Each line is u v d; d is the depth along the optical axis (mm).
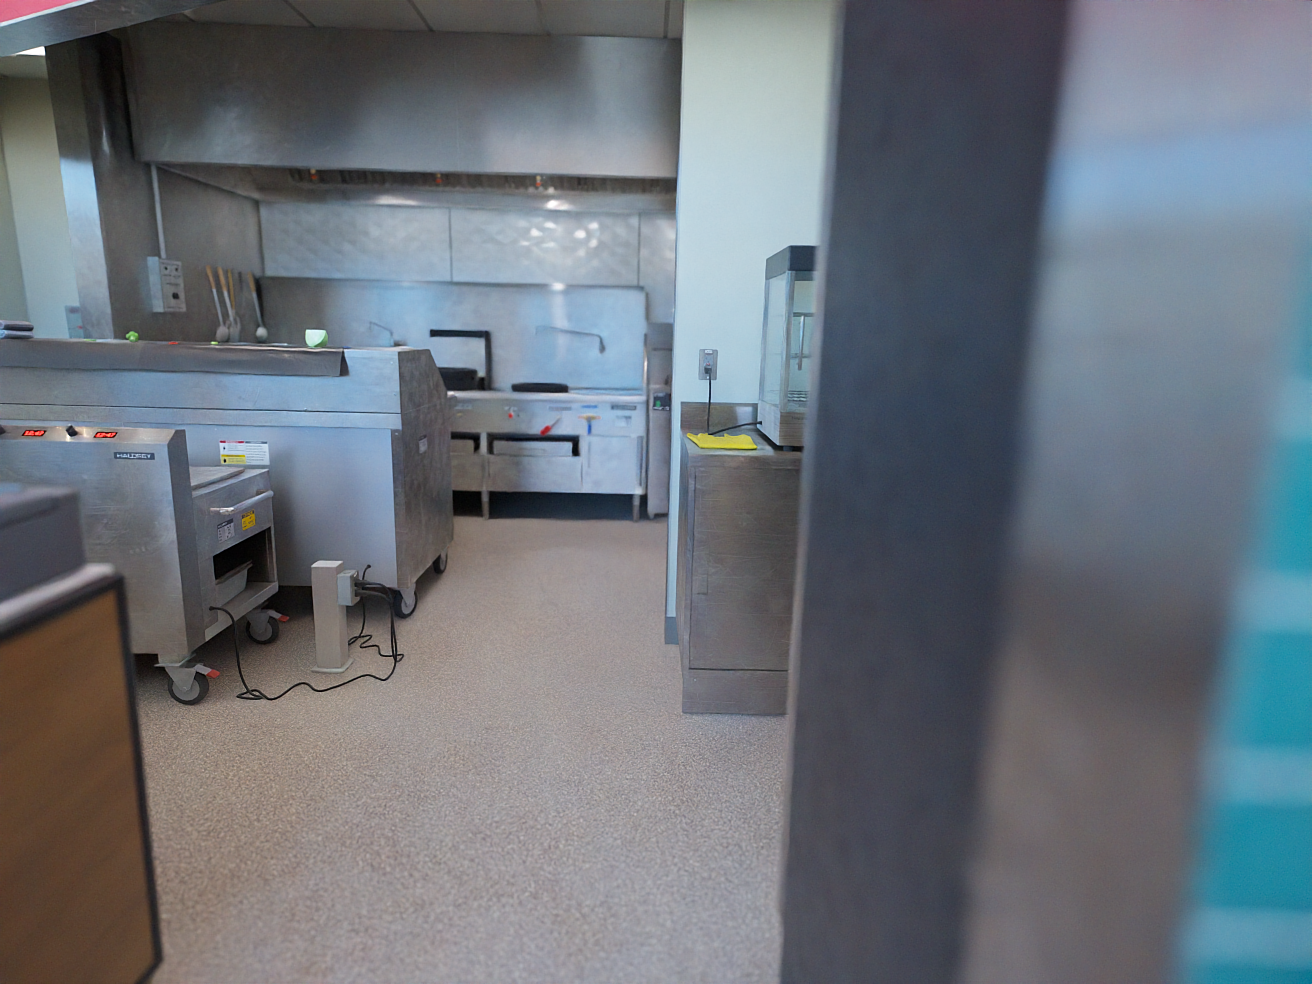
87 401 2996
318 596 2738
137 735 1247
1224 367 270
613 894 1727
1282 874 282
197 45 4011
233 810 1999
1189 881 283
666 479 5006
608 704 2587
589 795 2085
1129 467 319
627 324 5541
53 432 2344
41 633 1050
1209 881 283
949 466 591
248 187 5162
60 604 1078
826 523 979
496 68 4029
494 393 4760
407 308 5519
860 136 865
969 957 463
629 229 5529
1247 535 258
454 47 4010
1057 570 372
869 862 775
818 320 1060
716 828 1960
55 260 5302
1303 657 266
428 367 3375
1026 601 401
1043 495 386
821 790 979
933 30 651
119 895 1224
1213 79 280
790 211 2760
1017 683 409
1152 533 304
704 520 2363
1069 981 358
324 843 1878
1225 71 274
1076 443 358
